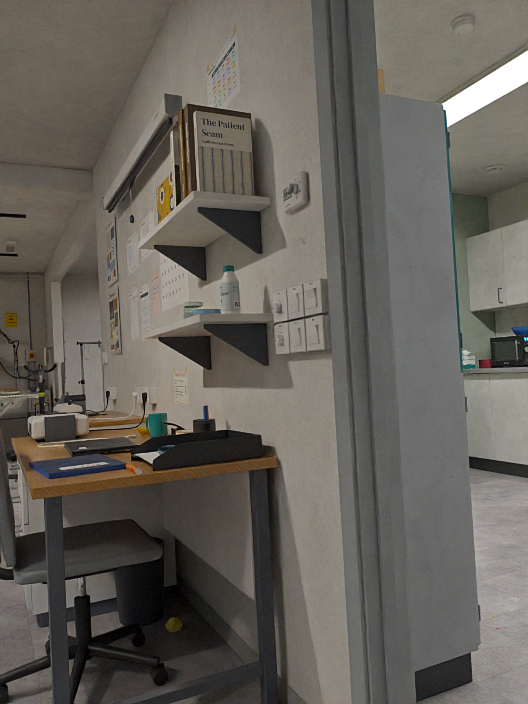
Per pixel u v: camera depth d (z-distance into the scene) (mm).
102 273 4193
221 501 1923
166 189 2654
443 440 1792
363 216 1368
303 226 1530
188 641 2172
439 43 2903
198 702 1765
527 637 2061
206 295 2225
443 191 1843
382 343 1388
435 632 1741
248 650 1960
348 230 1362
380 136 1427
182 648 2119
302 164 1523
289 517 1664
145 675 1942
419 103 1819
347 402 1350
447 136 1874
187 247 2183
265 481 1699
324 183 1406
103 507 2485
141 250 3119
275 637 1778
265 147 1718
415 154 1801
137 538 1925
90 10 2495
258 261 1790
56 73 2989
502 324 5568
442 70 3174
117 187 3154
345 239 1358
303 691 1625
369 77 1411
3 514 1665
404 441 1728
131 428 2931
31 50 2770
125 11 2515
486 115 3792
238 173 1689
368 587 1336
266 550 1689
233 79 1912
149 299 3008
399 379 1732
